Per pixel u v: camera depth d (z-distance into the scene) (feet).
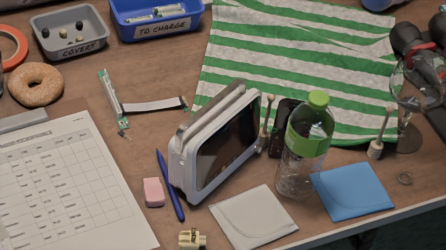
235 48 5.273
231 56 5.227
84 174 4.582
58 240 4.312
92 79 5.037
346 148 4.856
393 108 4.578
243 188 4.624
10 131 4.728
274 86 5.097
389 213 4.593
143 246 4.329
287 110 4.491
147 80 5.066
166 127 4.850
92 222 4.395
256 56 5.244
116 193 4.520
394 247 7.436
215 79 5.096
